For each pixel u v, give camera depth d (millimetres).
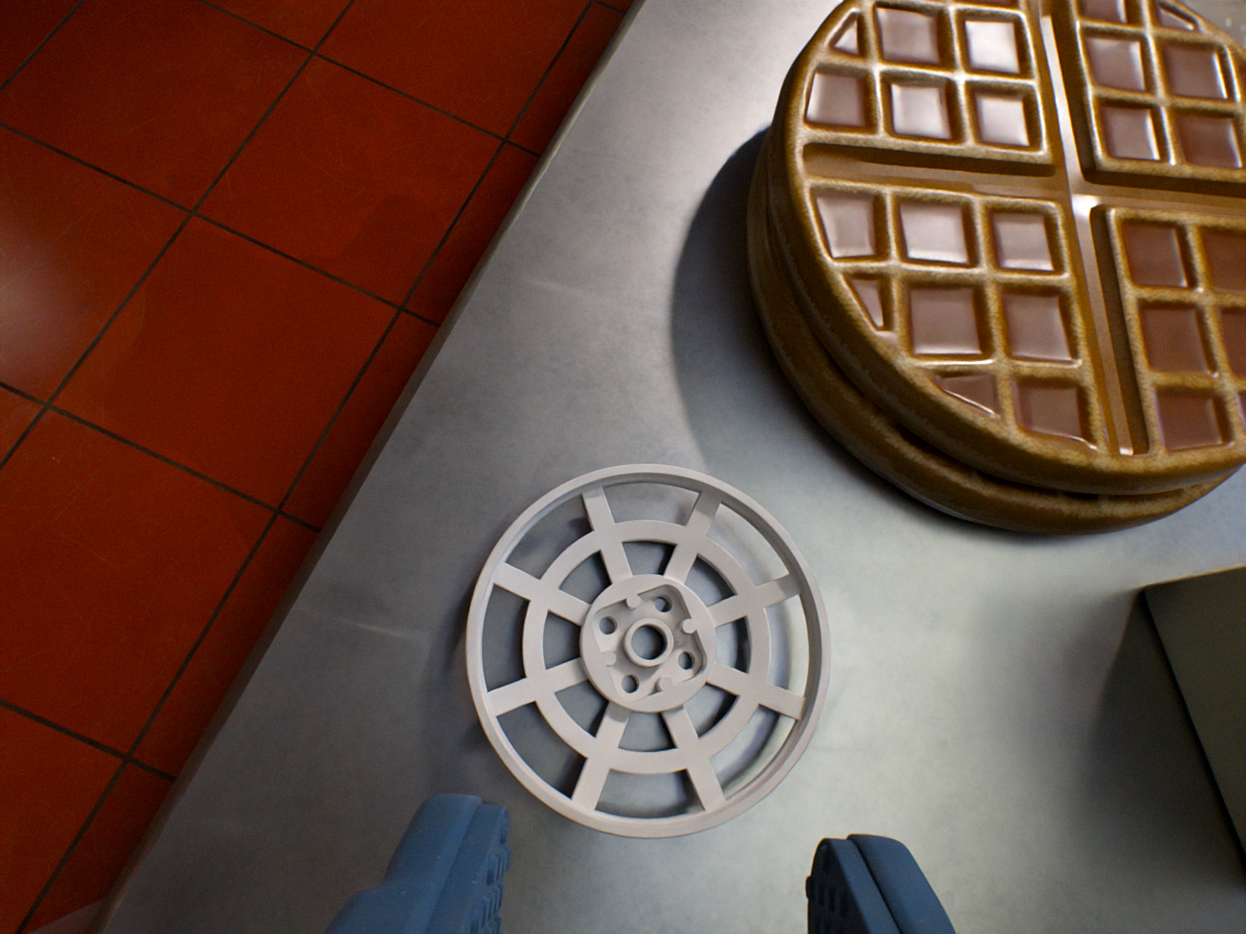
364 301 1146
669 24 273
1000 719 220
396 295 1155
